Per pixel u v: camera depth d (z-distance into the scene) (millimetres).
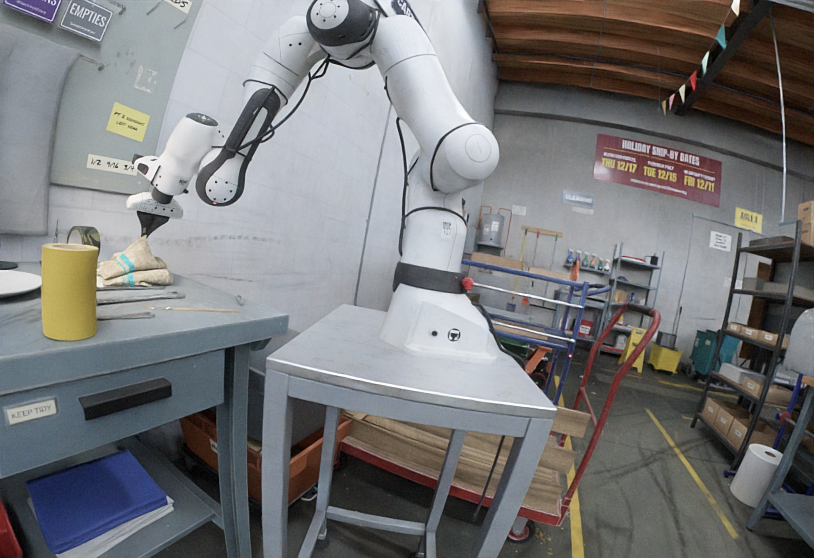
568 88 5023
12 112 415
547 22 3643
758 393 1486
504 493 407
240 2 946
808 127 2921
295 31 501
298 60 536
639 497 1332
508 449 1020
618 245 4897
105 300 458
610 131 4808
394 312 578
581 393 1413
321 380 400
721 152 3992
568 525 1159
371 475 1402
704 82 3130
